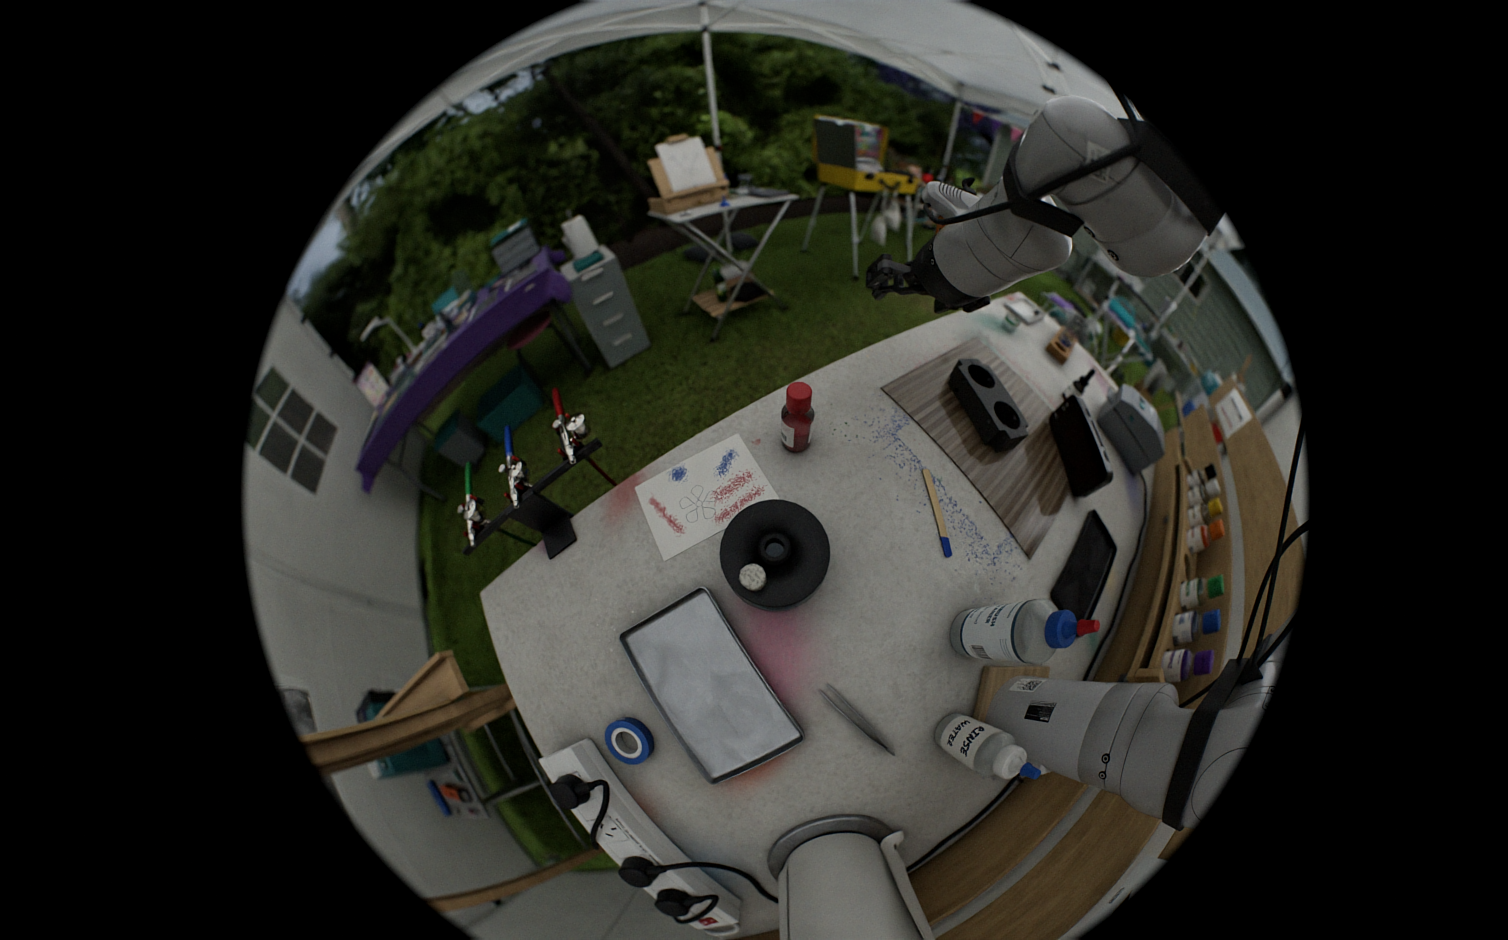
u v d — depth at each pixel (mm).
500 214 1268
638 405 1361
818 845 165
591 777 181
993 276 145
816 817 200
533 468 1252
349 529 427
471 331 724
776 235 2164
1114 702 87
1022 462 352
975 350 444
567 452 274
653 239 2384
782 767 228
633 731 227
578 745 204
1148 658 122
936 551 312
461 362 778
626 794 199
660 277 1924
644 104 1027
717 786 218
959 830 165
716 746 236
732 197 939
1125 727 62
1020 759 123
